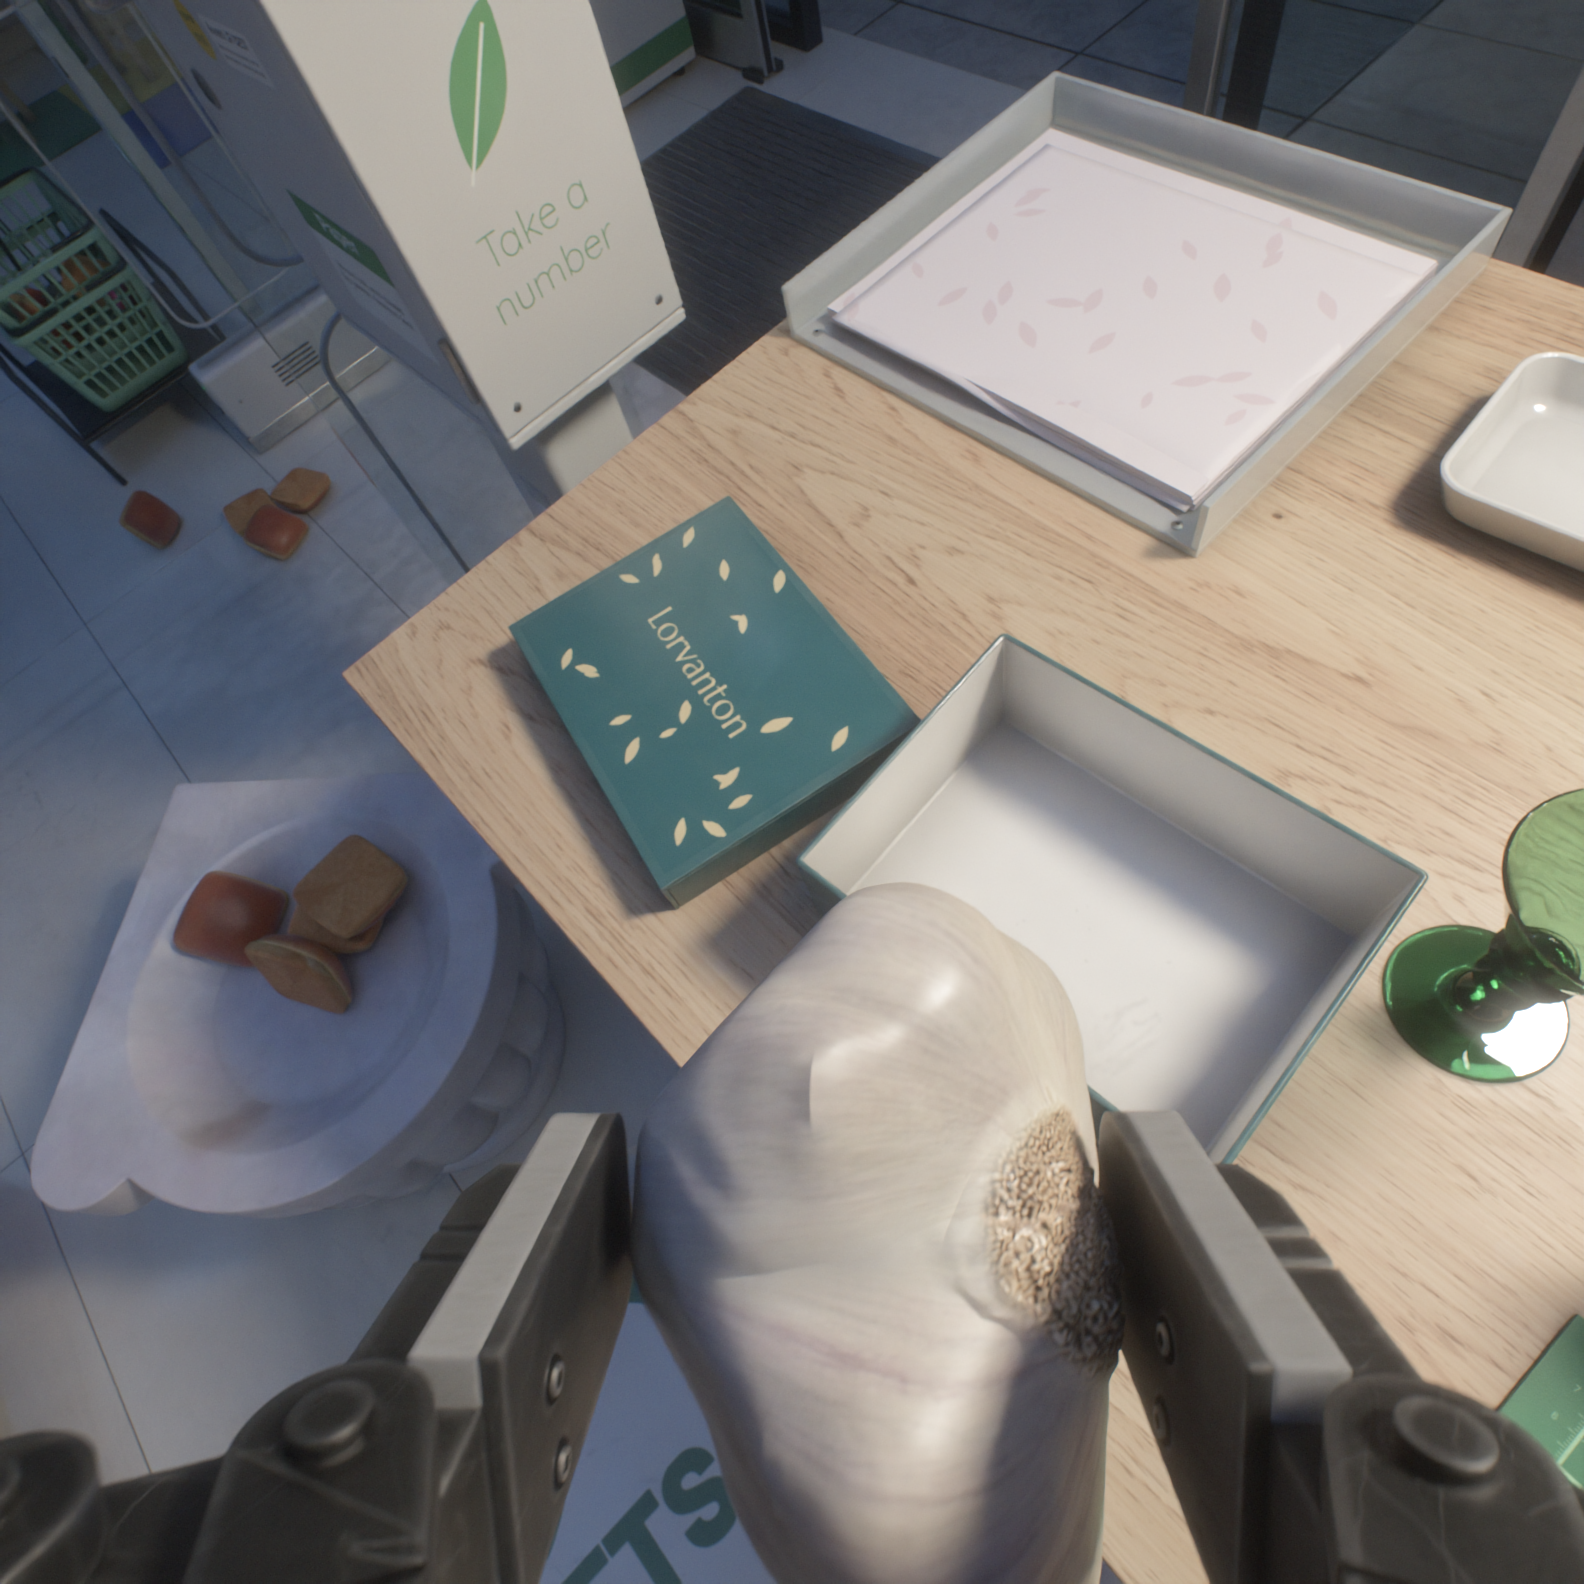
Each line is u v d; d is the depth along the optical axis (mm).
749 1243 84
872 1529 74
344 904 1085
